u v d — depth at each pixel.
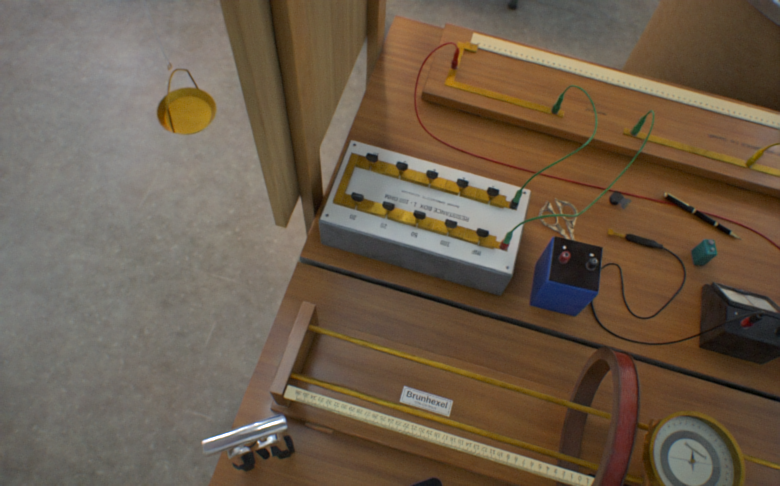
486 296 0.963
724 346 0.923
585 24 2.322
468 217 0.919
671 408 0.909
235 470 0.829
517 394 0.873
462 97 1.087
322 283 0.952
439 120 1.099
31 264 1.763
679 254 1.020
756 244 1.039
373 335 0.894
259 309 1.757
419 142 1.076
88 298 1.734
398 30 1.181
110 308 1.726
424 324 0.936
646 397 0.914
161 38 2.143
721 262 1.020
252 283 1.789
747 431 0.903
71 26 2.136
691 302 0.985
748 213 1.064
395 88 1.122
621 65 2.249
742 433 0.902
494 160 1.068
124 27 2.152
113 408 1.614
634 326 0.960
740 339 0.889
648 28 1.556
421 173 0.935
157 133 1.979
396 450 0.855
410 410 0.780
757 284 1.007
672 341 0.928
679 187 1.076
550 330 0.954
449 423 0.776
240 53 0.600
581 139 1.081
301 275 0.955
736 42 1.254
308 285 0.948
